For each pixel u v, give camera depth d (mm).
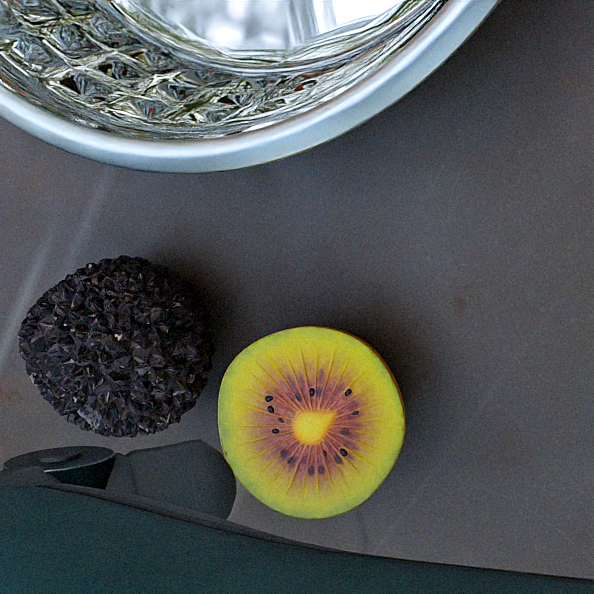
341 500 235
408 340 249
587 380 234
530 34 217
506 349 239
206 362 248
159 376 235
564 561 249
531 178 226
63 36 230
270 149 185
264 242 257
